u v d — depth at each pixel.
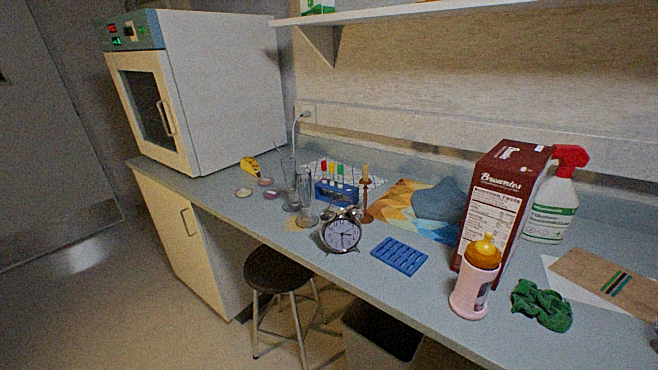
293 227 0.840
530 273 0.644
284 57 1.322
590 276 0.626
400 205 0.928
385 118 1.062
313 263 0.701
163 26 0.910
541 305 0.545
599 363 0.464
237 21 1.107
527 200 0.491
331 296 1.698
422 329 0.549
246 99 1.237
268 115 1.362
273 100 1.362
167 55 0.949
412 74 0.988
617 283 0.606
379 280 0.642
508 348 0.492
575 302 0.570
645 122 0.688
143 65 1.014
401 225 0.827
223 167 1.235
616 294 0.581
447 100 0.950
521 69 0.795
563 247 0.718
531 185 0.478
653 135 0.688
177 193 1.117
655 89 0.657
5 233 1.946
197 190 1.084
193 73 1.025
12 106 1.817
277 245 0.777
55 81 1.944
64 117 2.030
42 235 2.106
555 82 0.761
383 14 0.734
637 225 0.759
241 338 1.475
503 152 0.572
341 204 0.940
